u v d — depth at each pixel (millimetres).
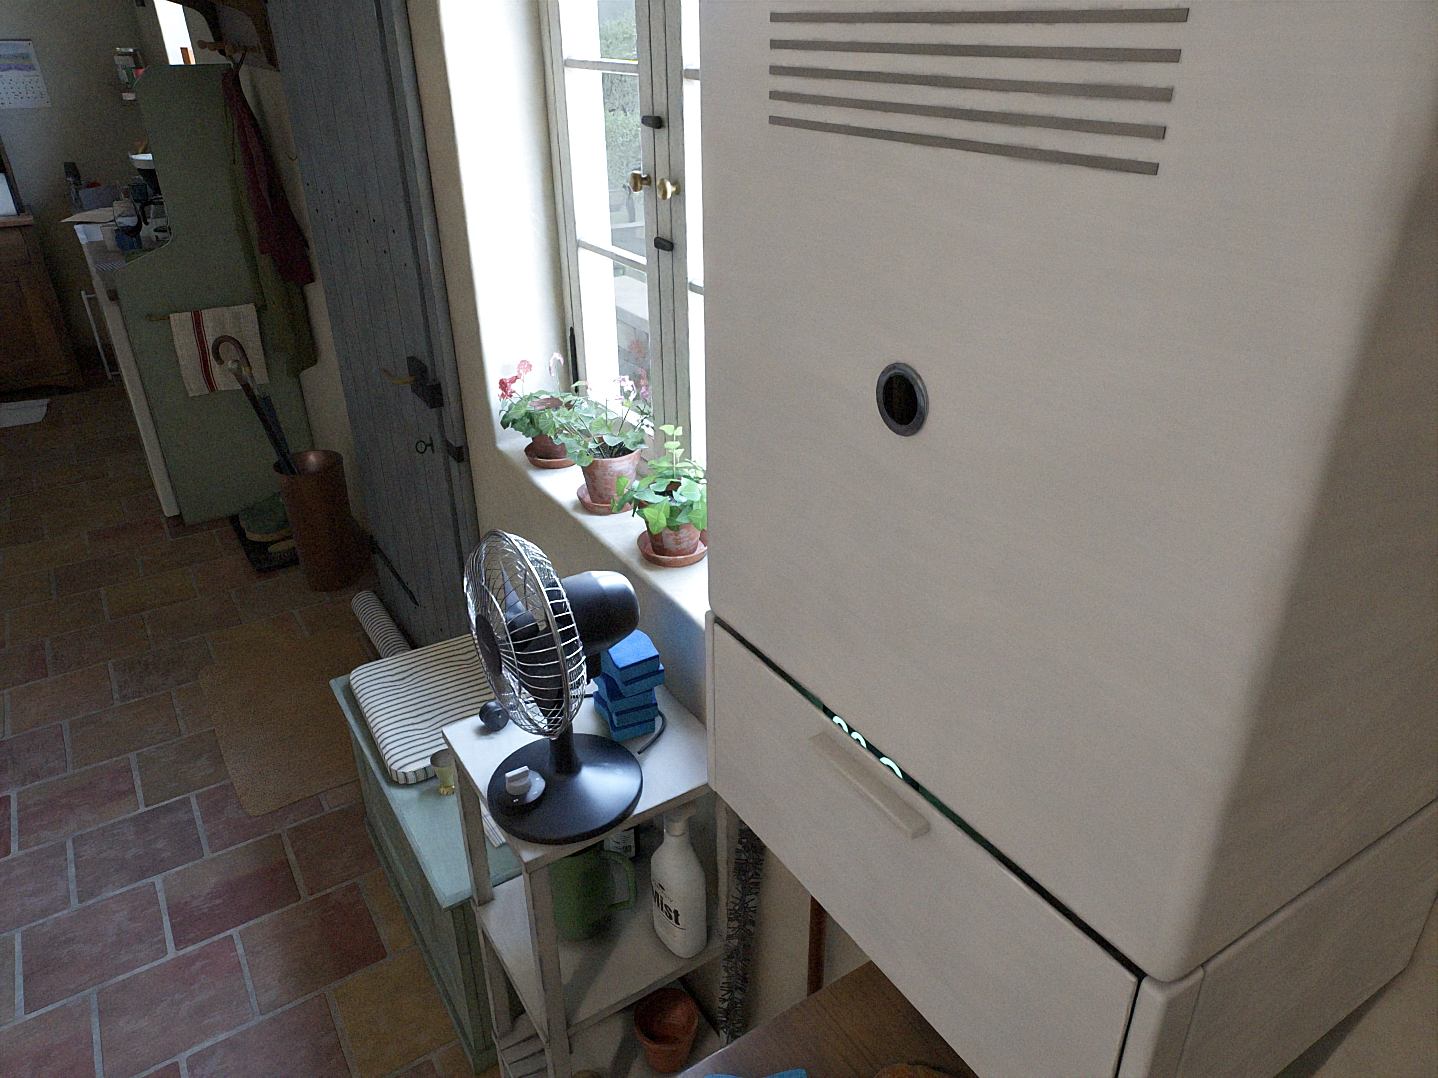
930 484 509
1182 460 385
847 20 475
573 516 1801
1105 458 414
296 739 2736
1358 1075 741
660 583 1578
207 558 3660
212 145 3458
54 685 2985
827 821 686
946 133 442
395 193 2069
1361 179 310
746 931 1534
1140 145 367
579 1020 1455
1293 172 325
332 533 3349
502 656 1317
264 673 3010
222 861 2359
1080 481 428
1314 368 336
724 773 807
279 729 2774
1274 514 360
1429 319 345
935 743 561
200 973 2090
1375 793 510
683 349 1672
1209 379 367
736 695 754
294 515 3302
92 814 2506
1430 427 378
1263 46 324
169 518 3954
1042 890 559
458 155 1828
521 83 1836
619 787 1353
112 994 2052
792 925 1464
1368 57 301
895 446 524
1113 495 415
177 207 3473
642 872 1698
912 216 472
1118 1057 504
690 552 1639
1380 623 427
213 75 3385
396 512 2862
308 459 3409
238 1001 2030
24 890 2297
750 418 638
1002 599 486
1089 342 406
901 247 483
